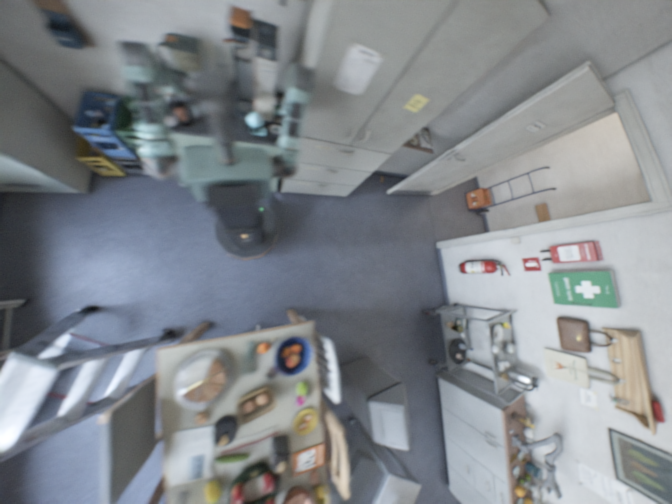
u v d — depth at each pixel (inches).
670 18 35.98
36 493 39.59
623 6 33.87
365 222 97.79
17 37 29.73
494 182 134.28
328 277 84.61
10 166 36.61
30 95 37.45
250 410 39.34
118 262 56.64
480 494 72.35
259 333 44.85
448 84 35.58
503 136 61.61
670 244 42.85
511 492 61.79
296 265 79.93
